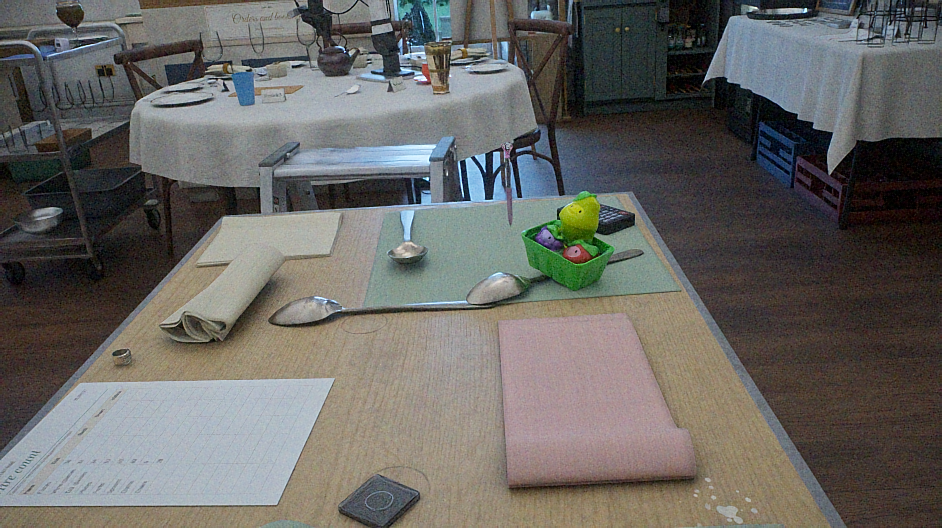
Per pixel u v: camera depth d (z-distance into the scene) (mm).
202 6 3798
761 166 4187
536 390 797
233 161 2312
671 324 926
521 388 803
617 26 5398
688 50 5524
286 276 1142
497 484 671
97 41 3366
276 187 1770
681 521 615
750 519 612
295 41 3863
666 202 3723
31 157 2989
